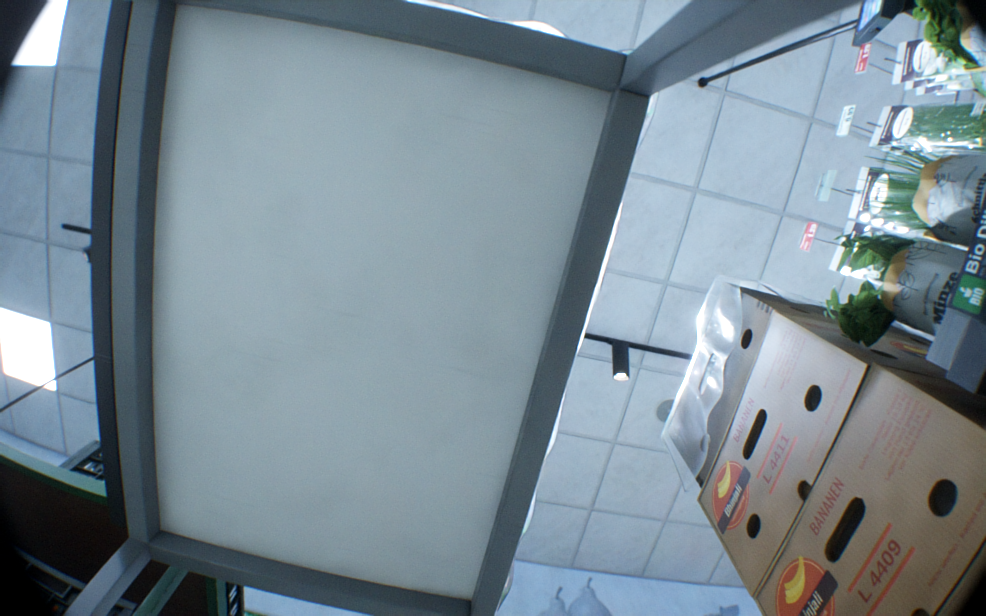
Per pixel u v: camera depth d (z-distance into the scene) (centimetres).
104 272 54.9
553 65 48.0
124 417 59.4
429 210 55.6
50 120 279.9
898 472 47.1
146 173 51.8
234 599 112.7
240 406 62.8
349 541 69.2
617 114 49.4
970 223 47.3
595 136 53.4
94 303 56.0
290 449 64.7
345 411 63.0
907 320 55.9
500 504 65.7
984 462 37.1
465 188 54.9
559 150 53.8
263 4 45.9
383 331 59.8
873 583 46.0
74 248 305.7
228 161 53.8
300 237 56.4
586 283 54.6
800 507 60.9
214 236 56.2
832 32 157.0
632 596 366.7
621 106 49.2
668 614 354.3
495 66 51.3
